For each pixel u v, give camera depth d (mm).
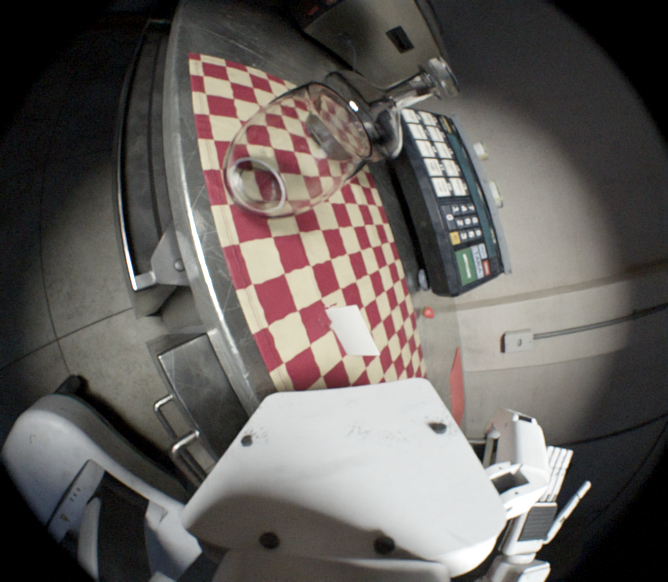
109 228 487
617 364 396
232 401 189
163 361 148
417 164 354
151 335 585
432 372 471
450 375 621
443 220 362
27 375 182
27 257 220
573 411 579
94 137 371
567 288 535
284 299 188
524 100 409
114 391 441
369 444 59
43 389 225
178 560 166
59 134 223
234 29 155
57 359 298
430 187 355
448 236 365
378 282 319
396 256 389
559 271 572
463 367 837
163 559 142
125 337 512
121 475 194
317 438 66
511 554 77
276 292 183
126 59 329
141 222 161
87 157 370
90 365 394
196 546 223
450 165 366
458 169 372
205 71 132
